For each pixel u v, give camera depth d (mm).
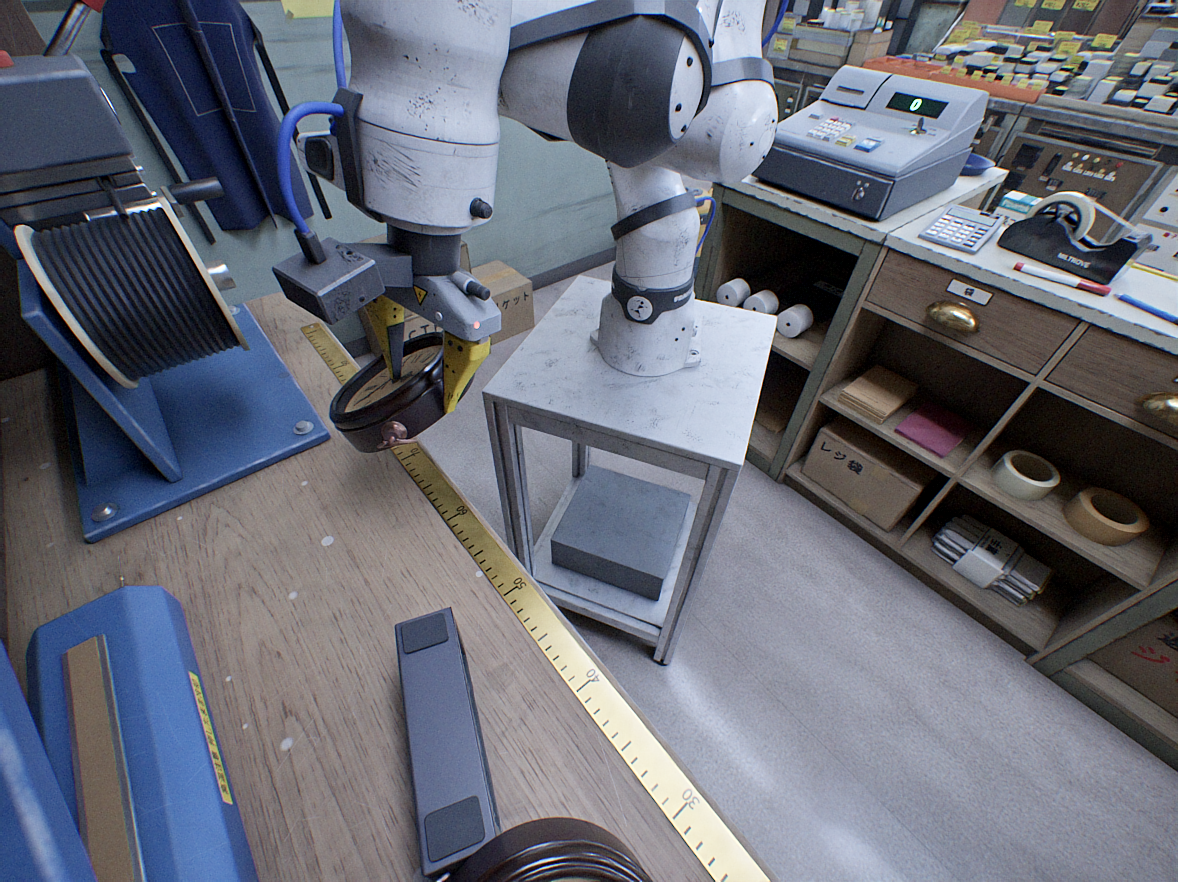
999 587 1231
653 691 1136
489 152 300
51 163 386
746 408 735
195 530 472
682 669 1171
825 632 1238
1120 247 838
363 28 248
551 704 372
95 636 349
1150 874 930
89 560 448
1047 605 1223
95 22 1119
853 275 1103
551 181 2088
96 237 382
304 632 406
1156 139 1721
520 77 307
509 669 389
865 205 1031
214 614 415
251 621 412
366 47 254
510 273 2040
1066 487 1105
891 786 1018
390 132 270
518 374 781
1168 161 1727
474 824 265
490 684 381
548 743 354
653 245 650
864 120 1108
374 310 394
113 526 461
